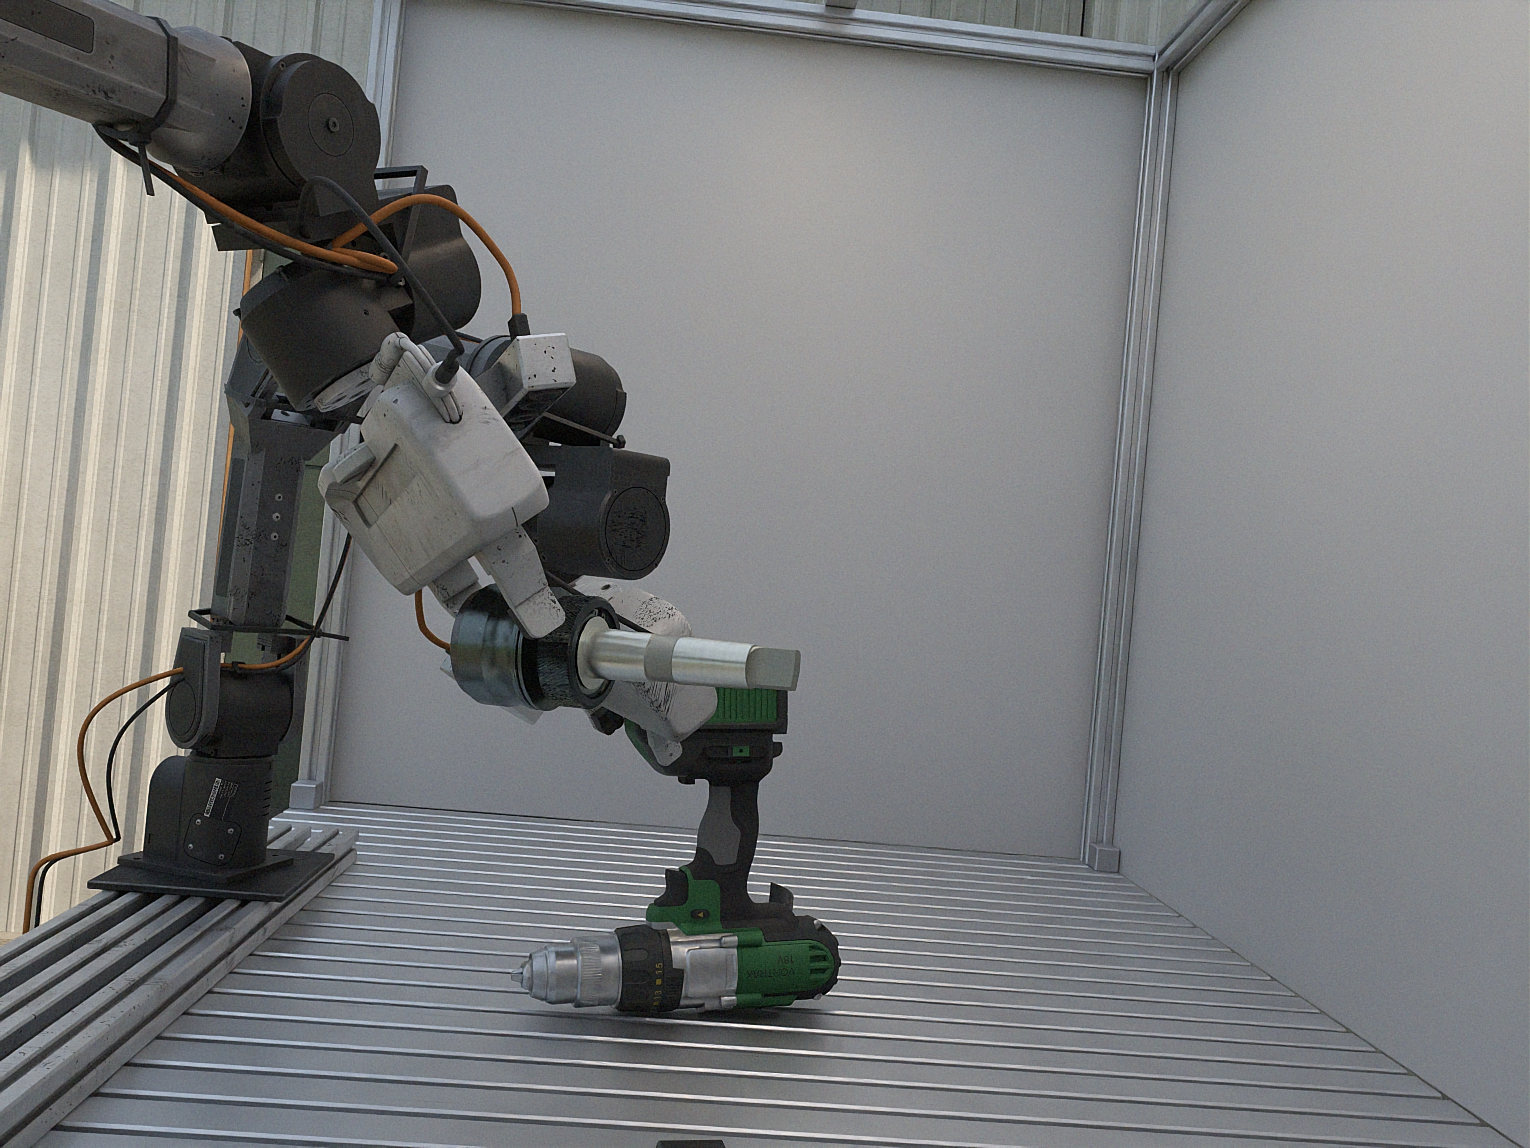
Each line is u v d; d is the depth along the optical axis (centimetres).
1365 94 105.7
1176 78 149.6
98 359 327.5
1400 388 96.4
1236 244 128.9
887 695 149.6
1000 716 150.4
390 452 54.3
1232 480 124.7
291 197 55.0
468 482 50.2
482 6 147.3
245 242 55.4
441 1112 67.4
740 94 149.1
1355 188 106.0
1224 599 124.0
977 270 150.8
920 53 150.6
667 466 74.4
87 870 327.7
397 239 59.6
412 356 49.7
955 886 130.8
